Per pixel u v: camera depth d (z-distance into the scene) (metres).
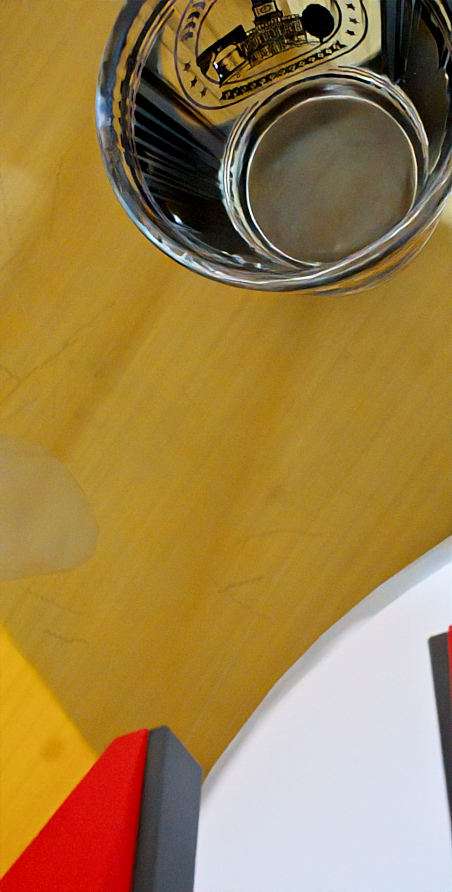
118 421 0.229
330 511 0.220
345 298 0.220
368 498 0.219
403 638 0.122
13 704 0.233
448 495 0.216
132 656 0.228
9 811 0.232
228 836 0.126
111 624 0.229
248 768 0.125
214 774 0.127
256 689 0.223
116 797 0.102
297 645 0.221
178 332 0.227
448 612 0.121
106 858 0.096
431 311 0.217
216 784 0.126
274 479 0.222
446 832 0.121
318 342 0.221
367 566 0.219
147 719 0.227
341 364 0.220
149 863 0.097
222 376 0.225
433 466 0.216
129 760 0.105
